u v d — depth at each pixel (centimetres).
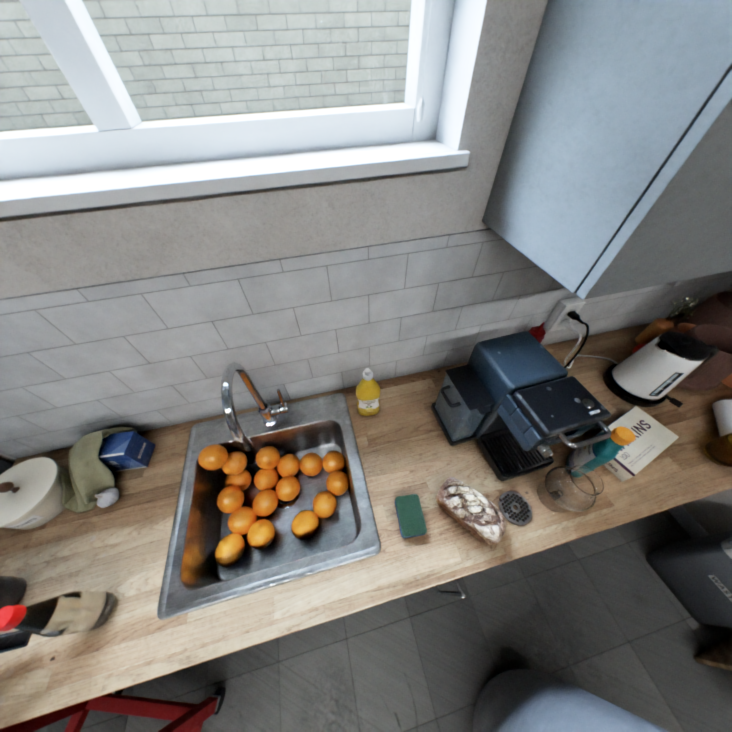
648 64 30.7
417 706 109.2
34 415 74.7
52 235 46.7
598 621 123.7
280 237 55.9
